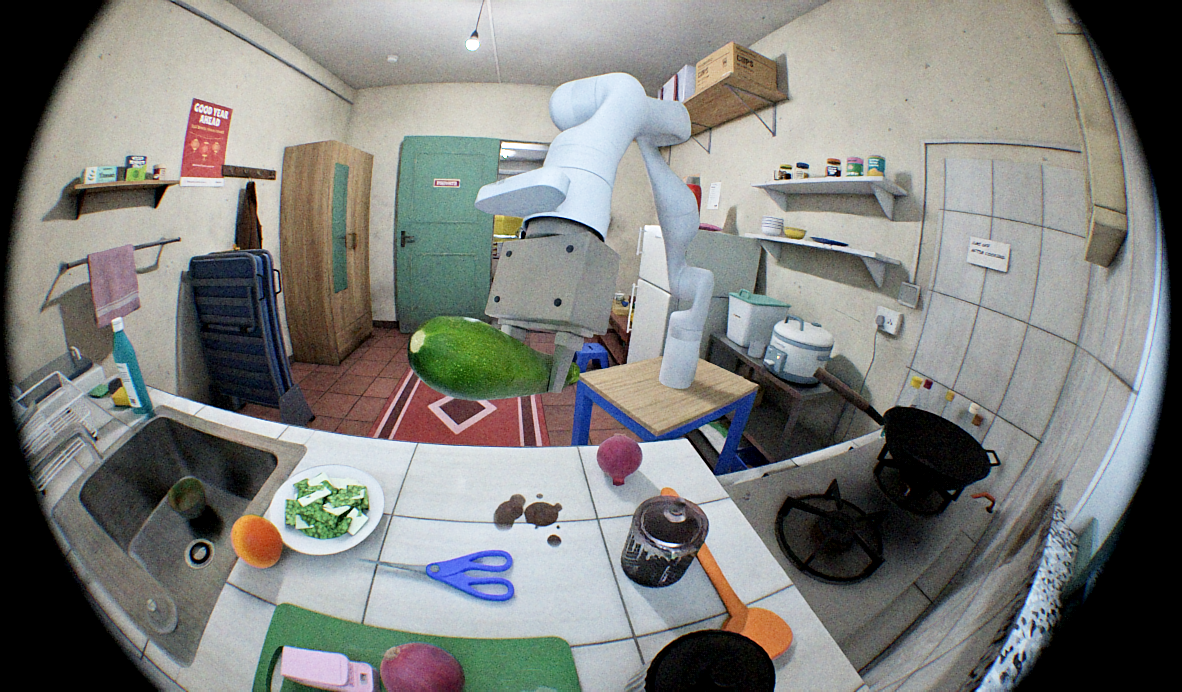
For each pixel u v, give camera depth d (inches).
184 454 13.52
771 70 54.27
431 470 18.89
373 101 98.68
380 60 75.23
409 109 103.43
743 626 9.06
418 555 12.38
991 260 19.58
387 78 90.66
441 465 19.56
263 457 15.57
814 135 49.15
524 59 87.01
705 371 38.68
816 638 7.49
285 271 76.19
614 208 130.65
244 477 15.44
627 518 16.97
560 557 13.90
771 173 63.52
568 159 10.56
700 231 63.38
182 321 36.42
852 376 43.48
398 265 114.59
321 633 5.94
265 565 7.37
